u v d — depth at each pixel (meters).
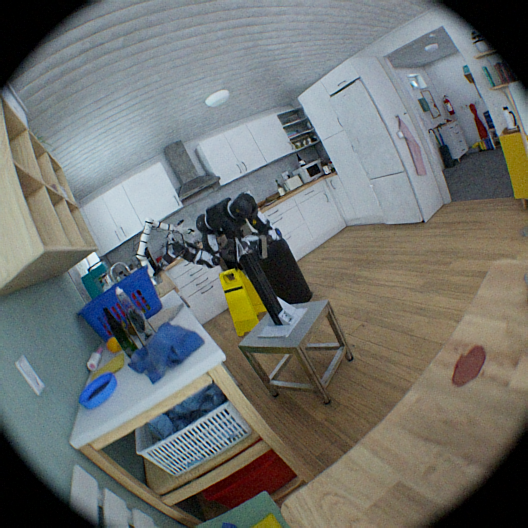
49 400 0.607
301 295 2.797
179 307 1.304
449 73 4.227
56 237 0.872
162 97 2.053
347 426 1.249
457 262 1.979
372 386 1.422
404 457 0.354
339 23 1.833
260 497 0.648
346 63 2.598
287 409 1.591
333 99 3.058
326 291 2.835
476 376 0.405
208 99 2.612
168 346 0.744
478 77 1.767
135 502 0.597
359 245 3.507
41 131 1.276
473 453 0.269
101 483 0.533
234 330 3.049
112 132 2.119
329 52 2.597
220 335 3.097
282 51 2.179
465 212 2.651
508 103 1.634
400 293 2.103
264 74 2.658
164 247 3.669
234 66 2.129
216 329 3.307
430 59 4.116
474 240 2.079
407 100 2.788
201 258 1.467
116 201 3.277
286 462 0.854
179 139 3.619
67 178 2.348
